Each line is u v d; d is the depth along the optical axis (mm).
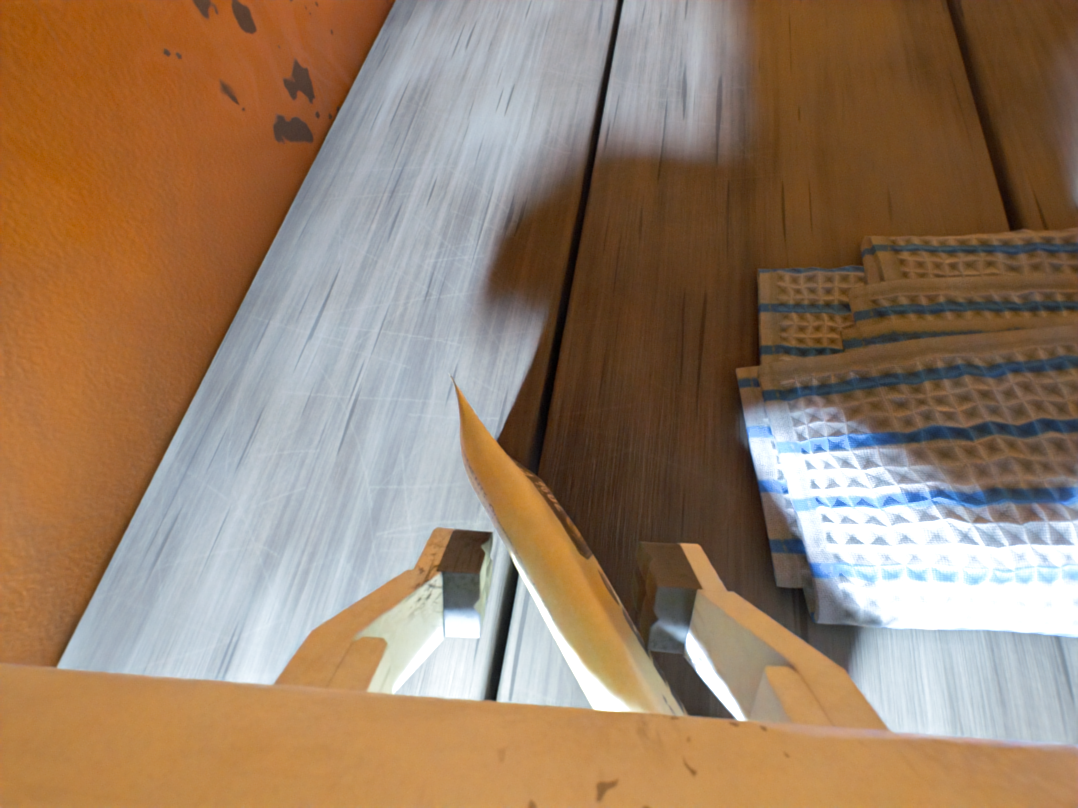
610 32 241
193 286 185
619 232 183
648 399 152
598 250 181
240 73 195
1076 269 132
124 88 153
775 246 167
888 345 127
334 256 207
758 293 157
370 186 223
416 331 181
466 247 195
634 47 230
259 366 188
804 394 133
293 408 177
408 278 193
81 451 153
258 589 149
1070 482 104
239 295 208
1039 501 102
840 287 150
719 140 194
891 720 108
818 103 192
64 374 146
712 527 132
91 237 149
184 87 172
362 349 182
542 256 185
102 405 158
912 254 146
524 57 243
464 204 206
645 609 85
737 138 192
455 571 78
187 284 183
